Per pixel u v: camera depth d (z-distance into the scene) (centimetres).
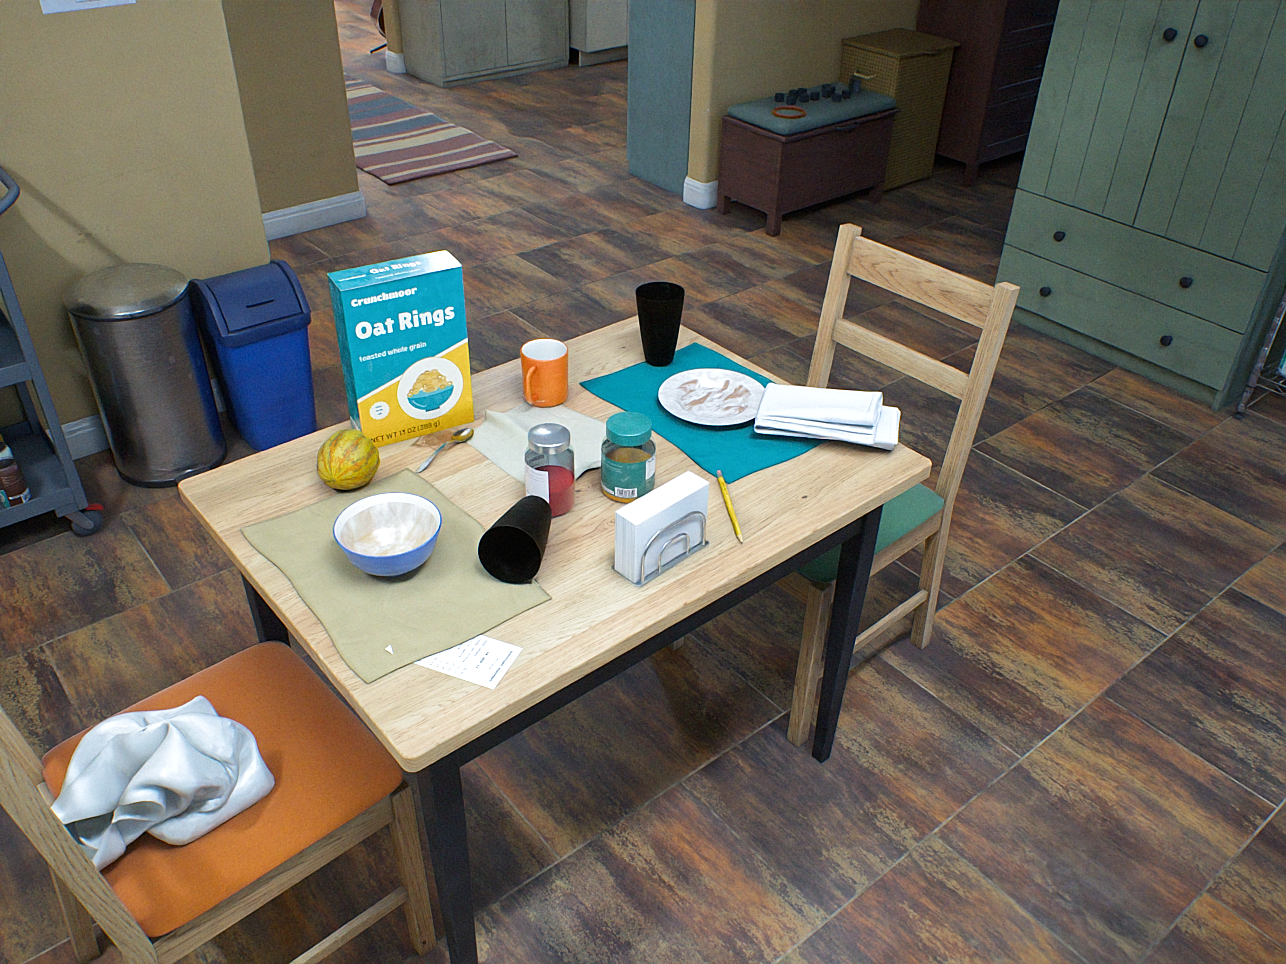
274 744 161.2
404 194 478.5
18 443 286.1
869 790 214.7
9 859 197.6
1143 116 320.6
